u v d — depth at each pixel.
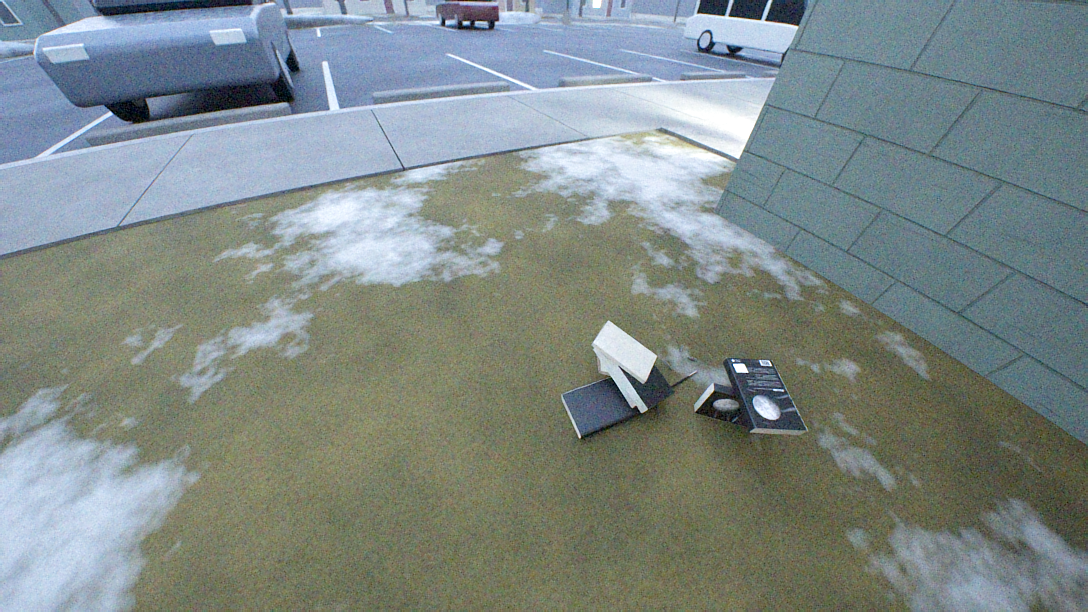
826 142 1.167
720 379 0.949
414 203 1.662
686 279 1.284
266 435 0.780
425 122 2.649
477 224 1.529
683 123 2.907
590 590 0.595
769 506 0.706
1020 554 0.626
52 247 1.323
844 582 0.603
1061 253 0.761
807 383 0.946
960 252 0.944
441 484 0.722
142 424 0.778
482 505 0.695
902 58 0.910
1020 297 0.854
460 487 0.719
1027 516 0.680
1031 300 0.836
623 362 0.827
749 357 1.012
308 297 1.139
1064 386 0.820
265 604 0.554
